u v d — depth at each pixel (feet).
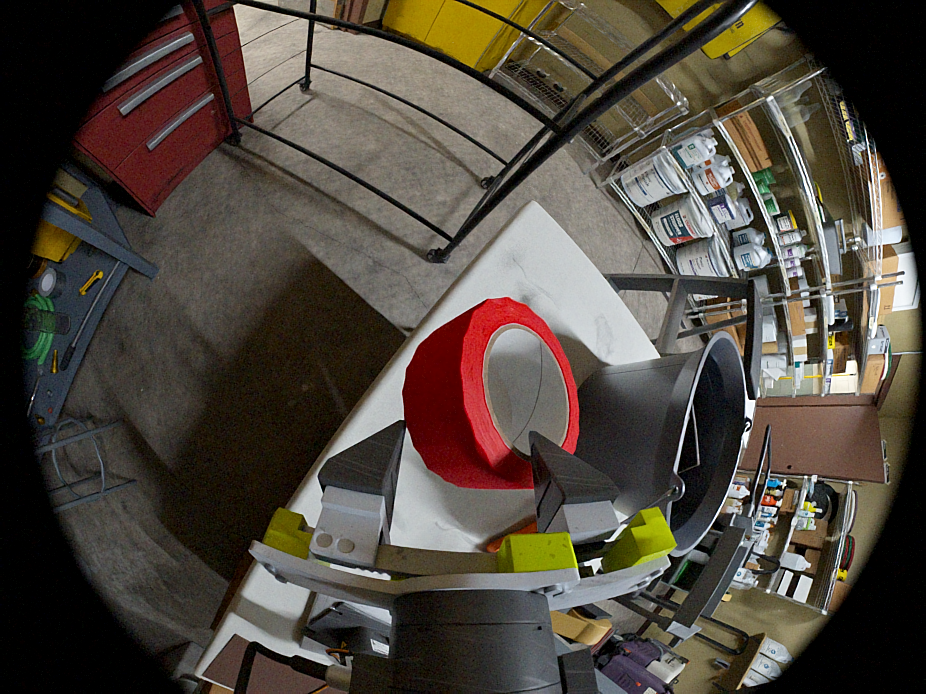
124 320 1.832
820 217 1.761
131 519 1.434
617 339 1.667
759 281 4.523
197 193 2.401
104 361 1.582
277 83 2.786
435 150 3.926
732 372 1.114
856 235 1.618
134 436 1.791
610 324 1.650
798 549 2.970
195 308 2.486
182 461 2.192
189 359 2.419
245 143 2.691
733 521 1.755
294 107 2.992
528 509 1.345
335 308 3.275
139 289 1.984
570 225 4.843
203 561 1.969
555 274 1.506
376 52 3.565
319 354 3.166
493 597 0.198
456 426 0.435
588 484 0.351
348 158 3.389
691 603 1.325
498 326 0.539
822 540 2.311
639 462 0.922
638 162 4.136
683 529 0.957
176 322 2.338
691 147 3.171
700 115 3.032
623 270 5.339
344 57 3.294
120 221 1.647
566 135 1.386
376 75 3.569
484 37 3.242
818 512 2.980
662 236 5.205
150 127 0.995
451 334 0.502
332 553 0.234
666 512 0.701
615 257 5.273
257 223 2.875
